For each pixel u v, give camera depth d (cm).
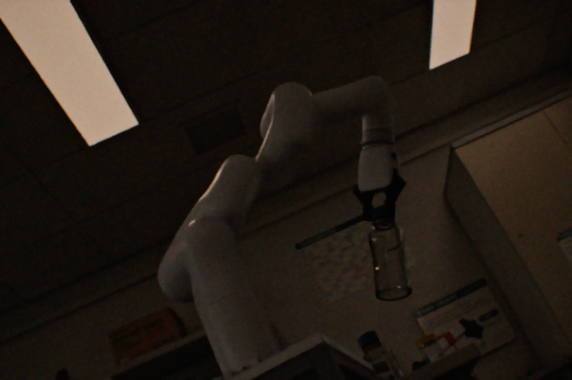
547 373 330.5
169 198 407.1
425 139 454.0
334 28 341.1
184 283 122.8
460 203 409.9
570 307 335.4
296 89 147.1
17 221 364.4
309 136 138.8
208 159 390.4
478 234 401.1
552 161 370.7
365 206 171.8
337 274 421.6
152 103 332.4
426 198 436.0
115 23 281.8
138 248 440.0
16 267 400.5
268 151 140.4
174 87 329.5
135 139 349.5
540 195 363.1
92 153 344.5
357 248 427.2
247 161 136.4
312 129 140.9
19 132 310.2
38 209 363.6
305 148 139.4
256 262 431.6
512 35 409.6
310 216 440.5
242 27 314.6
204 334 372.5
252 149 400.2
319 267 425.0
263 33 323.6
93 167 354.0
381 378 142.7
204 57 320.9
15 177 334.5
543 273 344.7
